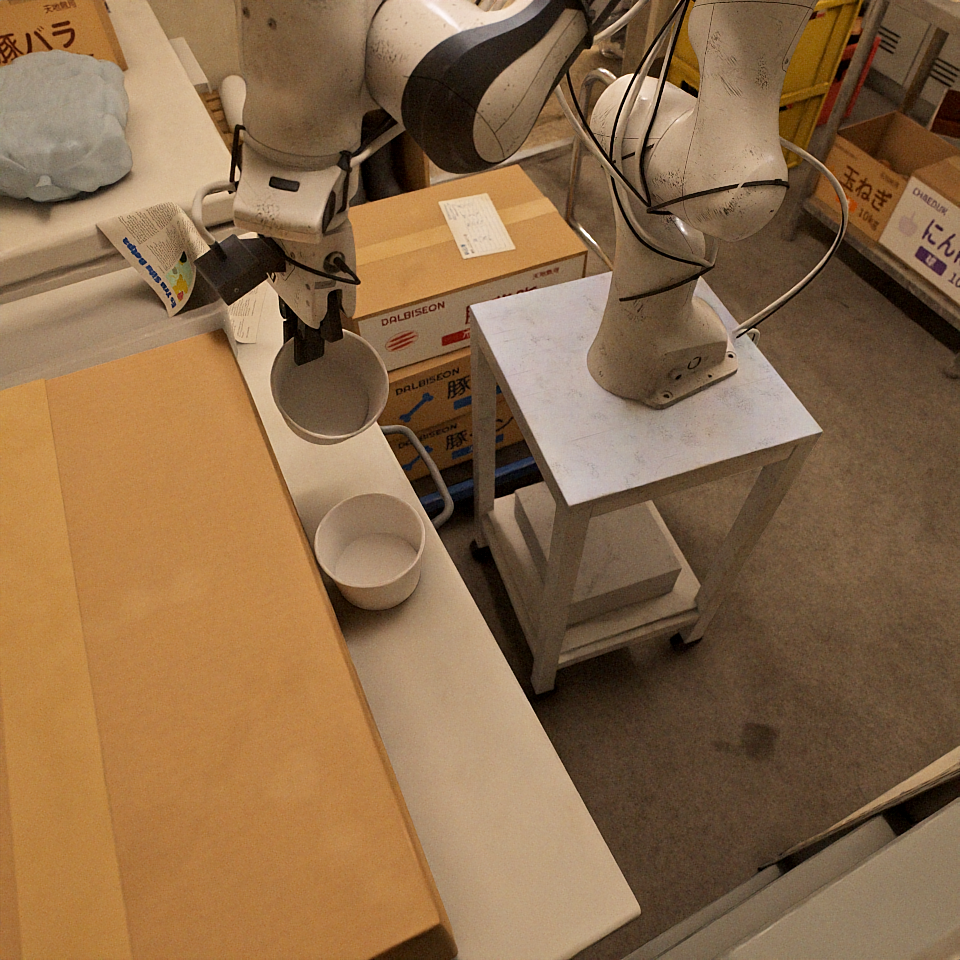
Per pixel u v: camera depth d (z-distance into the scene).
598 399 1.060
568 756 1.536
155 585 0.482
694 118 0.755
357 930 0.369
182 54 1.570
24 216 1.210
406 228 1.460
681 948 0.893
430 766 0.702
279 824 0.398
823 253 2.477
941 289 2.096
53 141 1.164
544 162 2.802
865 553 1.810
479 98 0.483
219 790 0.408
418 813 0.678
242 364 1.011
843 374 2.156
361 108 0.558
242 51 0.493
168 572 0.487
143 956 0.363
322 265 0.609
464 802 0.683
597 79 1.497
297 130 0.521
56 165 1.164
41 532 0.505
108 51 1.447
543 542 1.465
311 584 0.481
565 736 1.560
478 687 0.746
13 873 0.385
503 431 1.739
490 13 0.491
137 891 0.380
